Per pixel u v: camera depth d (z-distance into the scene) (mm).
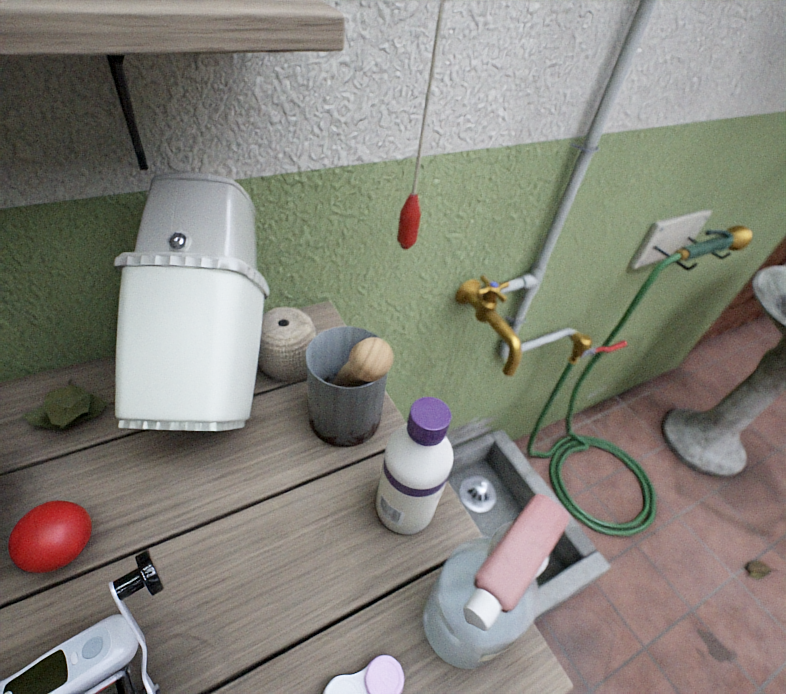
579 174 747
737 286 1603
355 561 432
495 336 1036
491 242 803
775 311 1177
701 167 962
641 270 1159
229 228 427
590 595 1255
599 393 1688
